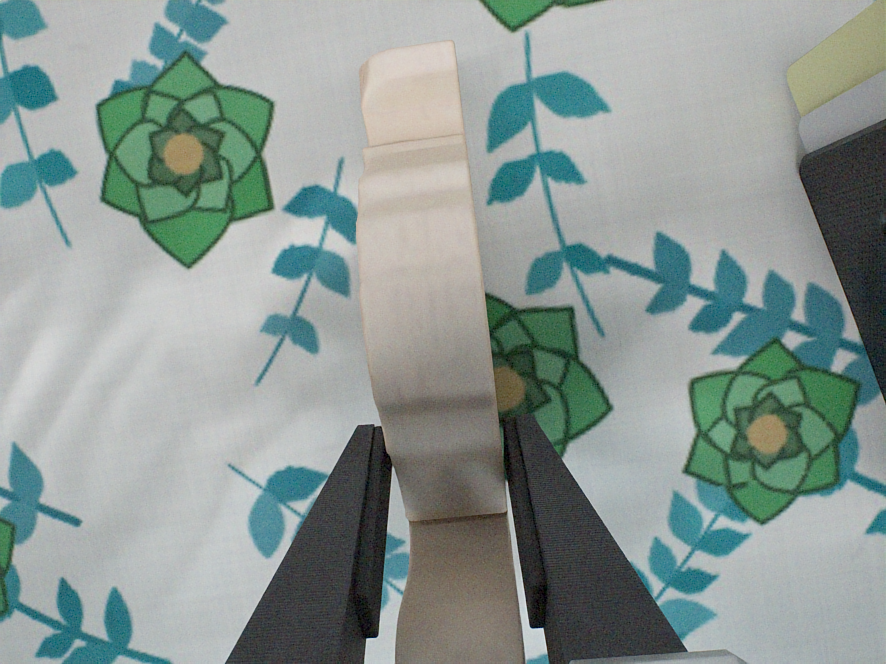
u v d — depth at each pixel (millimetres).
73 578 143
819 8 124
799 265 128
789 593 133
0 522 143
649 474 133
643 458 133
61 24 134
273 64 132
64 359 140
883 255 111
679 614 135
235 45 132
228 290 136
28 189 137
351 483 83
